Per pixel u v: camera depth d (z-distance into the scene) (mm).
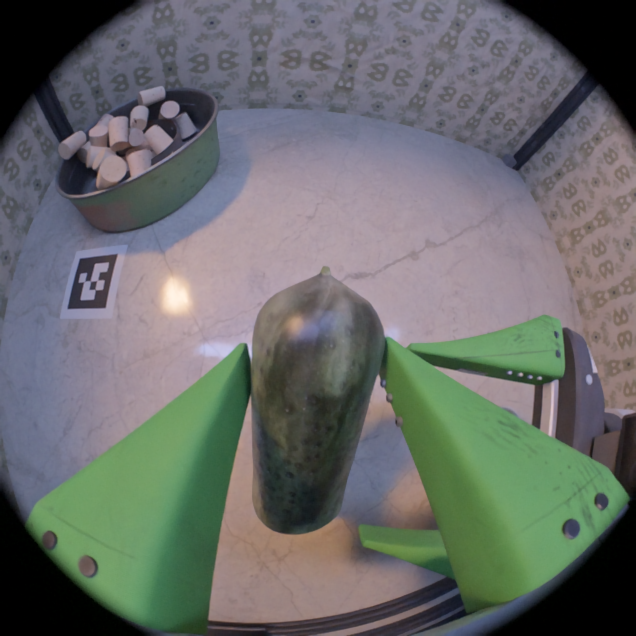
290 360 72
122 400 207
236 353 89
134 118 221
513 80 258
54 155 239
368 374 82
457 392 62
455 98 345
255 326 84
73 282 227
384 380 97
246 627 124
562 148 328
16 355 176
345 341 75
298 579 179
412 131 428
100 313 226
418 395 66
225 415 65
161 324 239
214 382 70
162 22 142
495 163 473
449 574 63
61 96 162
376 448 241
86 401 195
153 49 185
